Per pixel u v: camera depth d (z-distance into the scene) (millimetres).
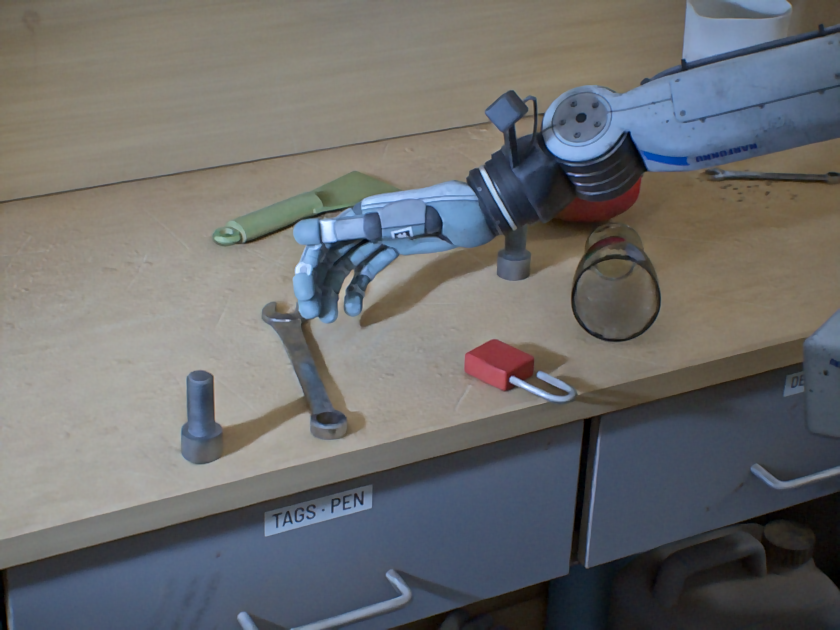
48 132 1543
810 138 1229
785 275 1476
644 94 1246
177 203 1568
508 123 1197
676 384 1330
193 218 1540
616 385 1298
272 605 1247
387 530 1269
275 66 1626
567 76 1801
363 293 1347
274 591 1242
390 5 1656
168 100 1587
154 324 1353
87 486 1142
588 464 1360
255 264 1458
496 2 1715
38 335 1330
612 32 1804
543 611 2145
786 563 1801
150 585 1183
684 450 1391
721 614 1742
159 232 1510
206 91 1602
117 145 1583
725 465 1424
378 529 1264
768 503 1476
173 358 1305
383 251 1347
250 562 1218
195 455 1169
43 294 1394
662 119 1233
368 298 1408
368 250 1335
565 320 1385
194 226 1524
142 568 1173
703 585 1786
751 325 1388
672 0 1823
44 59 1509
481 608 2184
